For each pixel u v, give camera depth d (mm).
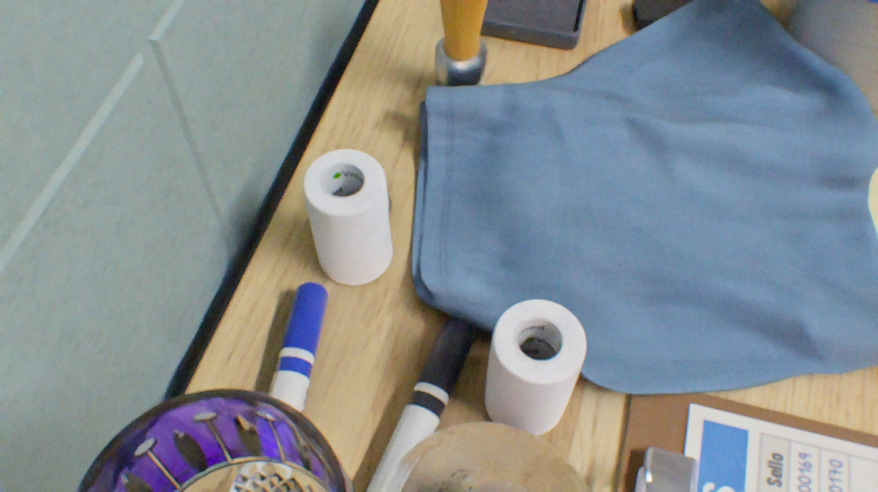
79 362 385
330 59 619
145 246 417
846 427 452
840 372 464
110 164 368
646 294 476
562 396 405
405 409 439
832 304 458
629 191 513
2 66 288
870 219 515
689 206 511
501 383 404
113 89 361
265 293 492
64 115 328
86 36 329
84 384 394
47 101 316
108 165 367
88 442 411
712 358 469
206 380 462
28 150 312
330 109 570
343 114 568
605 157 518
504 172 513
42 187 331
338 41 626
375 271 489
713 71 585
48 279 345
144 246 416
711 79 581
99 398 411
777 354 468
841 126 519
